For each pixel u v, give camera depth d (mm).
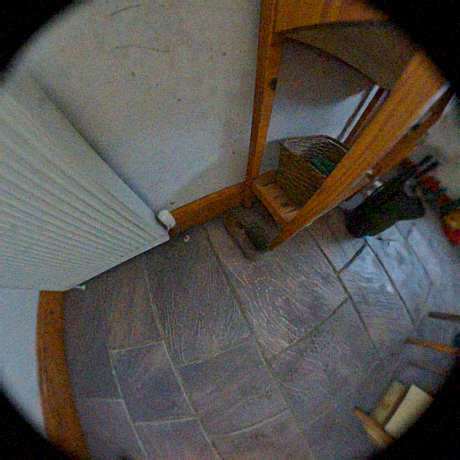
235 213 591
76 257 273
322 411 186
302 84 204
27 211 99
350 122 376
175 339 411
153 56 97
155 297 501
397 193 252
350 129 426
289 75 180
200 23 72
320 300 421
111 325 433
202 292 501
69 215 172
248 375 322
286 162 321
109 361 342
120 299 498
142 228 340
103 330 417
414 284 308
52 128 70
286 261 525
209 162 371
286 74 178
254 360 350
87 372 293
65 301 483
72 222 184
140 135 210
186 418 234
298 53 130
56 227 167
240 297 478
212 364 356
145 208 348
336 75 175
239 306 463
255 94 199
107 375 304
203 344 398
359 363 245
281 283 483
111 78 96
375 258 447
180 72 136
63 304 467
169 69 125
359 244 501
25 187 79
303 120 325
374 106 241
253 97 224
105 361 339
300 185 317
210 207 570
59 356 278
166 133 235
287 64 155
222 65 144
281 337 380
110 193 200
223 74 161
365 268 437
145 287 526
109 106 130
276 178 446
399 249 429
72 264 282
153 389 296
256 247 529
